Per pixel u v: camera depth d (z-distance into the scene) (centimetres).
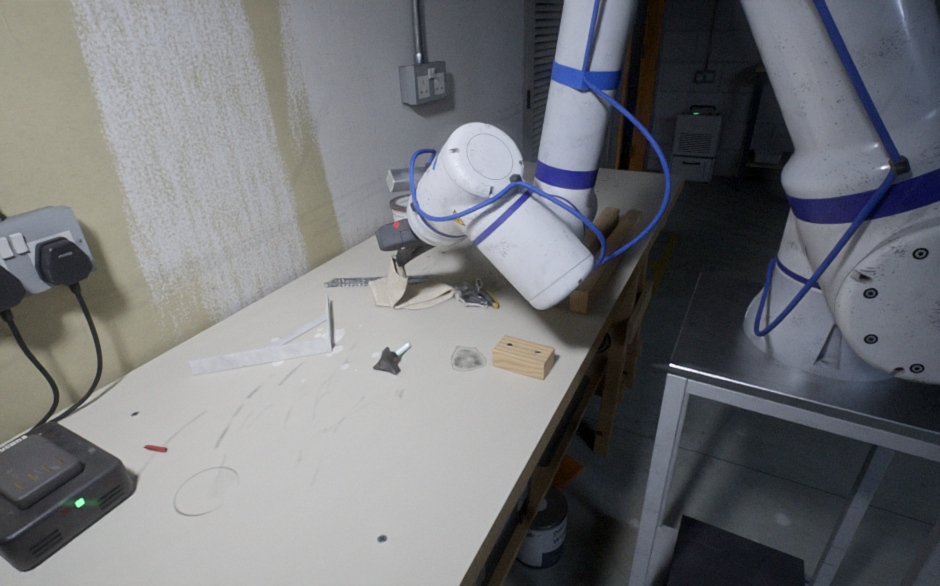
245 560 48.3
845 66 36.4
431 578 46.2
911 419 58.6
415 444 60.9
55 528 49.0
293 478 57.0
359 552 48.7
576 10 58.5
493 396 68.2
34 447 53.7
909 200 40.1
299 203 101.0
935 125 39.1
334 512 52.8
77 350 70.3
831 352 66.8
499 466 57.5
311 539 50.1
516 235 59.0
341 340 81.7
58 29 61.5
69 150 65.0
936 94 39.1
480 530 50.3
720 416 176.3
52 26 61.0
